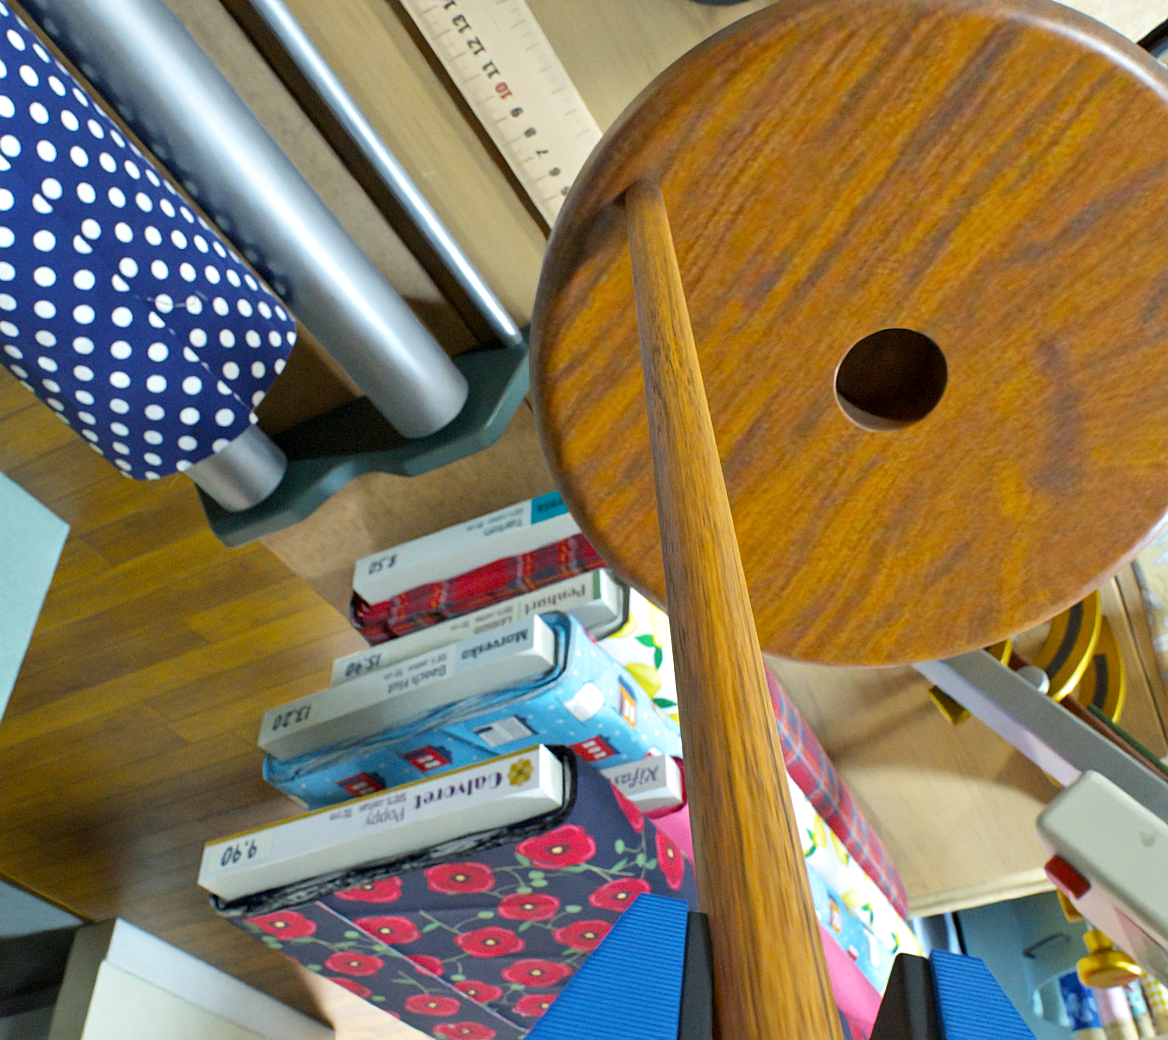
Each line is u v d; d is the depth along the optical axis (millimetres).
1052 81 223
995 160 230
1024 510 265
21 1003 3412
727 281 242
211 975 3286
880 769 858
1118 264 239
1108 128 227
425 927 508
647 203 218
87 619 2152
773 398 254
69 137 388
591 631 582
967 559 271
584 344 249
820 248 239
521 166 492
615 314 246
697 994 69
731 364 251
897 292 242
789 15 222
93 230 396
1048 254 238
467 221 517
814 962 70
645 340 162
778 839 78
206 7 448
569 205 241
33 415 1787
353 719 556
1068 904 811
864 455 259
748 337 248
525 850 457
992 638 281
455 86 472
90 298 398
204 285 430
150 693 2325
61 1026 2931
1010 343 247
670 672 601
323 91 459
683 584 106
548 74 462
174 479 1890
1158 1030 2383
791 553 271
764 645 283
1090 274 240
